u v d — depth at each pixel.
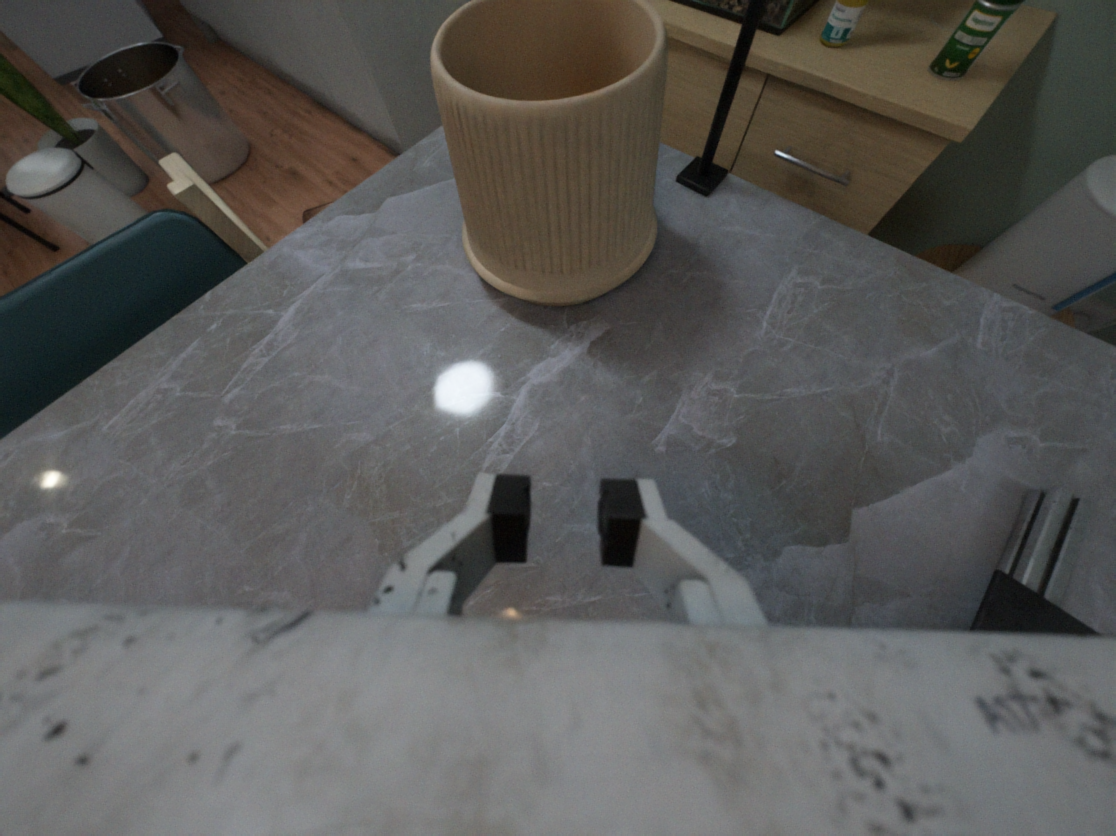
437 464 0.444
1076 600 0.357
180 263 0.588
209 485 0.450
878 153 0.701
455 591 0.070
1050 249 0.672
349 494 0.436
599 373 0.479
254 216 1.732
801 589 0.373
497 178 0.358
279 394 0.493
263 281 0.572
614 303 0.519
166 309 0.609
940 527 0.388
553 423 0.456
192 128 1.658
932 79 0.648
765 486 0.413
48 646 0.051
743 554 0.388
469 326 0.518
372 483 0.440
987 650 0.055
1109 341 0.977
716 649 0.053
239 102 2.103
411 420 0.468
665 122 0.928
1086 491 0.393
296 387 0.496
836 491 0.407
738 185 0.594
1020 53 0.662
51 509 0.450
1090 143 0.781
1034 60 0.756
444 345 0.508
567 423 0.455
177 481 0.455
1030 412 0.428
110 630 0.053
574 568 0.392
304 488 0.442
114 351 0.594
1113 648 0.056
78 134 1.648
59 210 1.384
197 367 0.517
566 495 0.422
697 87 0.825
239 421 0.481
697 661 0.052
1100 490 0.392
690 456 0.431
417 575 0.071
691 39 0.759
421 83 1.550
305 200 1.755
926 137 0.644
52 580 0.418
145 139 1.626
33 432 0.492
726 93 0.486
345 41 1.362
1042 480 0.399
